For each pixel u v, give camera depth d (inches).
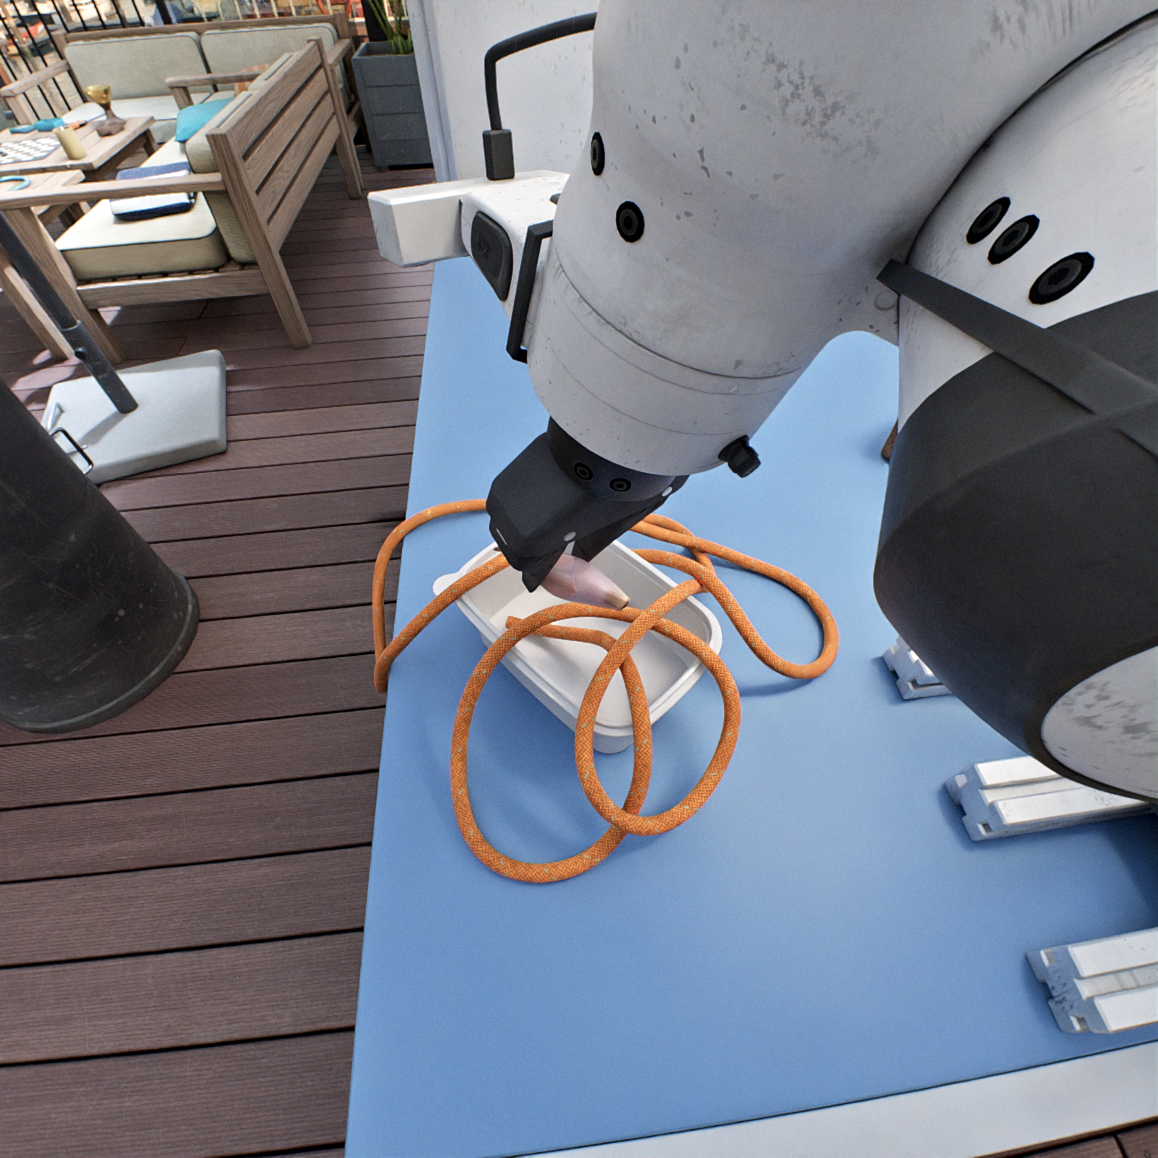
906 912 13.46
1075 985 11.49
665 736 16.26
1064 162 3.45
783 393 6.59
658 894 13.77
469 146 39.39
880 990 12.51
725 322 5.29
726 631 18.44
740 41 3.51
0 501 33.62
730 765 15.73
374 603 21.53
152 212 72.63
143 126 98.85
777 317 5.31
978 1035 11.96
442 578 16.65
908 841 14.45
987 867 14.04
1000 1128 11.08
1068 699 2.96
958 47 3.32
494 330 30.11
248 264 74.14
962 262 3.99
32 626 37.75
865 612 18.86
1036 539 2.73
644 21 3.84
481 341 29.43
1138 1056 11.72
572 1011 12.35
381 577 21.32
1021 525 2.78
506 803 15.13
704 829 14.70
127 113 109.03
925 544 3.36
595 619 18.71
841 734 16.26
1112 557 2.48
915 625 3.83
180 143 89.49
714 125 3.93
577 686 17.22
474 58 35.55
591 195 5.27
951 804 15.01
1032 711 3.15
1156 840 14.34
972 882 13.84
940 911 13.46
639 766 13.28
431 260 9.44
